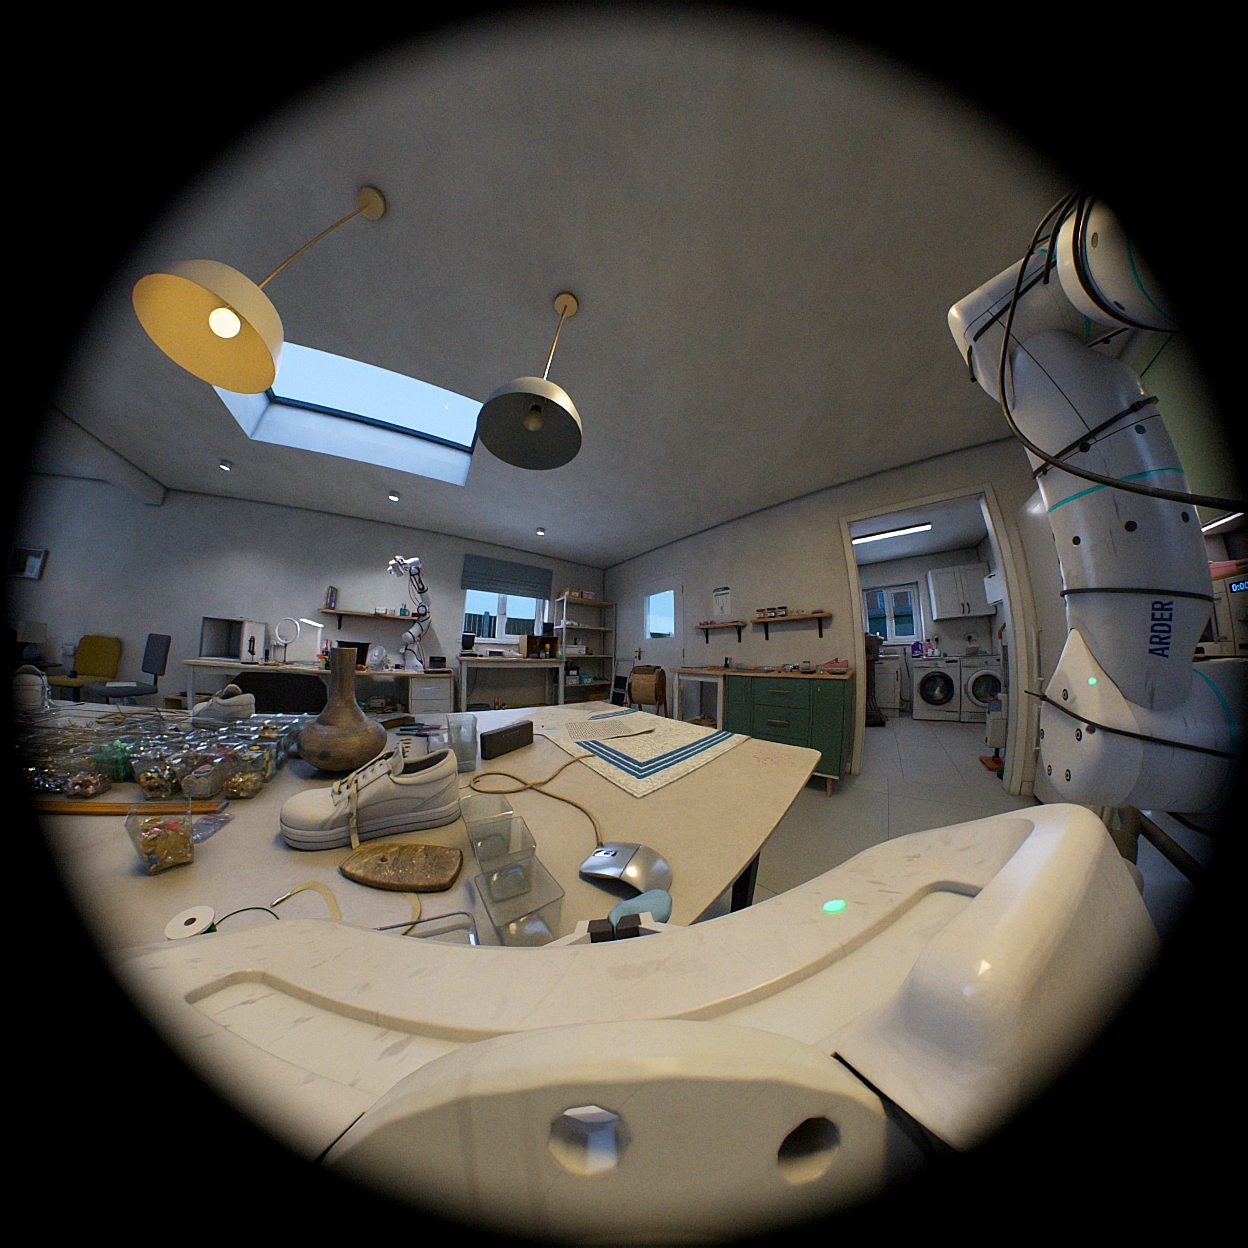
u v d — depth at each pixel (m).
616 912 0.077
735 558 2.579
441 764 0.279
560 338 0.863
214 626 1.012
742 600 2.491
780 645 2.158
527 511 2.485
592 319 0.784
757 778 0.436
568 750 0.591
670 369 1.039
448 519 2.490
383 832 0.211
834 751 1.328
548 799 0.373
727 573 2.644
